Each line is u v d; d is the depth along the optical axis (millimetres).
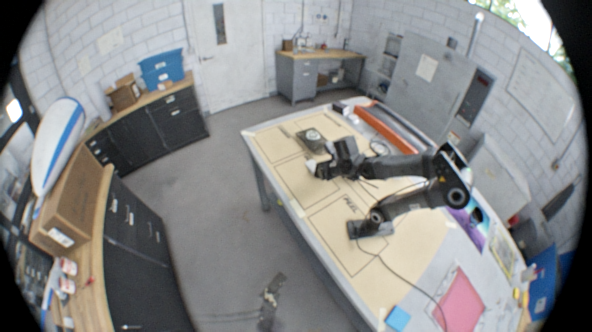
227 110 2778
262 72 2687
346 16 2495
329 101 3041
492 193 1105
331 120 981
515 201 742
